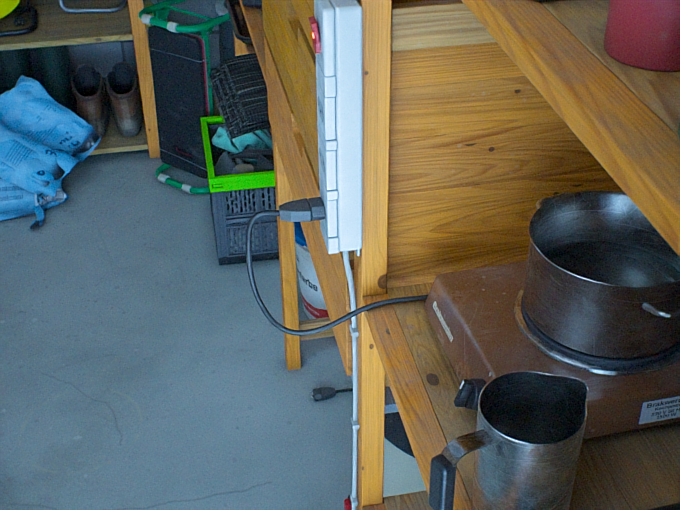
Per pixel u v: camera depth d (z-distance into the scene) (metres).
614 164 0.472
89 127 3.107
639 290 0.954
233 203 2.660
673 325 0.997
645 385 0.990
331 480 2.100
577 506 0.942
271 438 2.205
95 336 2.511
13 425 2.250
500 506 0.881
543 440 0.940
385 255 1.195
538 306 1.032
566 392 0.903
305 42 1.372
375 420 1.348
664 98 0.509
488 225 1.257
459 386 1.084
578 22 0.597
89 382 2.367
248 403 2.299
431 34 1.059
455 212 1.236
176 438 2.209
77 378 2.380
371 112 1.083
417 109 1.143
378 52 1.045
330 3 1.007
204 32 2.839
